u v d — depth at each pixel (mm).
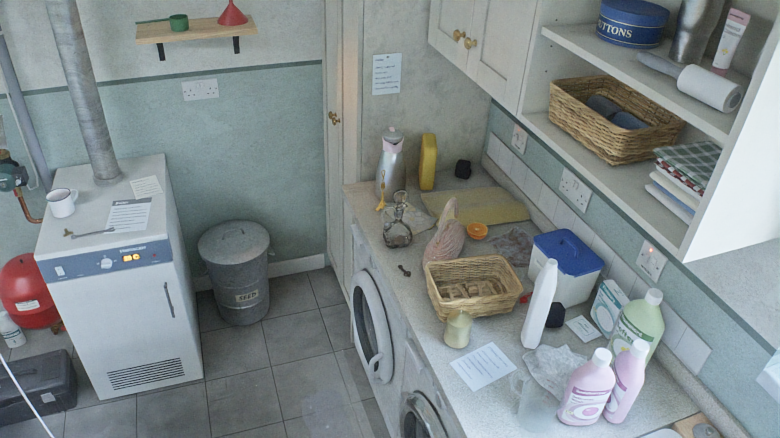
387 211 1963
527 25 1287
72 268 1864
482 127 2191
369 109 1975
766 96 771
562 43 1193
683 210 1032
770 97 776
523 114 1384
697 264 1299
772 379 1134
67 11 1745
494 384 1382
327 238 2939
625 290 1559
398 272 1712
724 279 1228
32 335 2571
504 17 1391
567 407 1257
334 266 2880
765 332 1140
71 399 2228
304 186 2733
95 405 2283
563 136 1295
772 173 893
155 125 2299
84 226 1927
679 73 961
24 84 2022
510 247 1821
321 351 2591
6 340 2465
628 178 1151
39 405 2173
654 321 1295
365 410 2339
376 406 2357
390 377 2008
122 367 2204
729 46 990
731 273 1206
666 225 1017
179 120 2323
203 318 2724
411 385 1801
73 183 2148
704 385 1320
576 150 1241
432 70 1967
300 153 2617
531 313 1414
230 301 2583
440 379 1389
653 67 1008
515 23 1348
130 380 2261
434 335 1508
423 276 1702
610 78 1366
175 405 2310
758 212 949
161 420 2247
